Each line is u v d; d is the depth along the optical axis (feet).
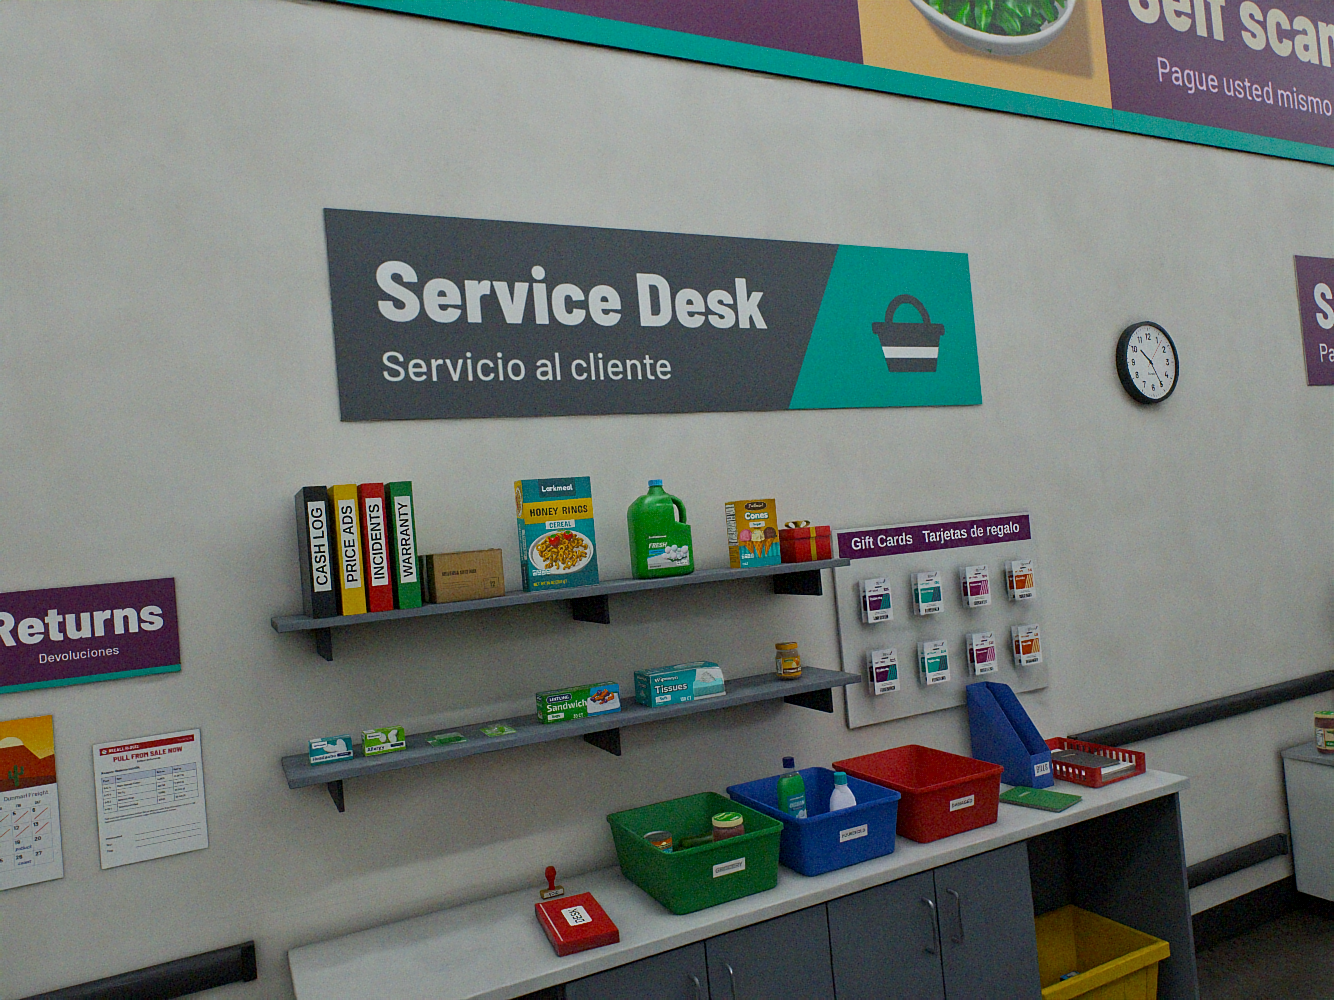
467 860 7.944
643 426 8.929
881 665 9.690
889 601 9.787
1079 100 11.876
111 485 6.962
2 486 6.665
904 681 10.042
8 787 6.558
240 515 7.335
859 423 10.069
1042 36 11.648
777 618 9.458
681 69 9.362
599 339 8.758
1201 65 13.033
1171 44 12.768
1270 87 13.727
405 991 6.402
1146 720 11.666
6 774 6.558
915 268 10.524
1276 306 13.528
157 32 7.288
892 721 10.016
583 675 8.506
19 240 6.802
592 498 8.652
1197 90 12.958
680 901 7.237
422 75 8.194
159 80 7.274
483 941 7.104
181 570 7.130
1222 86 13.215
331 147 7.815
